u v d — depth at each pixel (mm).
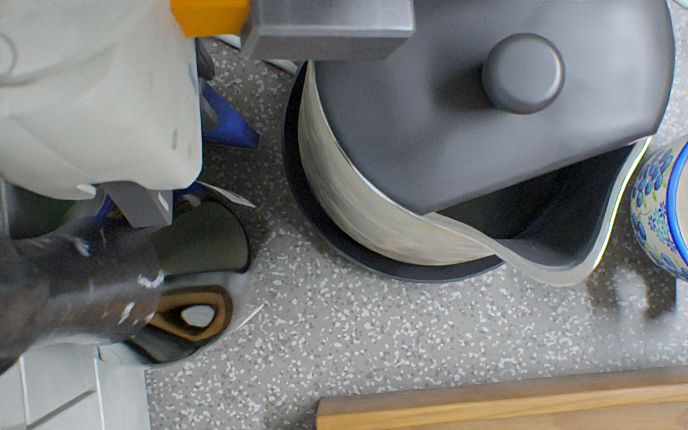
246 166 440
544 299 437
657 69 221
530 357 436
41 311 166
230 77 442
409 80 217
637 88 219
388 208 242
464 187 220
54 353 313
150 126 157
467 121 217
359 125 220
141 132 155
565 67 201
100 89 133
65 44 126
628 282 437
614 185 227
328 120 223
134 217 223
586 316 436
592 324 436
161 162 176
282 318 436
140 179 186
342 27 169
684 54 442
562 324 436
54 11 127
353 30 171
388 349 436
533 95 198
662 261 386
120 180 200
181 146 185
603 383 405
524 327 436
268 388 435
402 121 218
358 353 436
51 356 310
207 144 440
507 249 229
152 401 435
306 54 183
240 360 435
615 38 218
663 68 221
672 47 223
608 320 436
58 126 137
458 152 218
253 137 410
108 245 217
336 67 221
